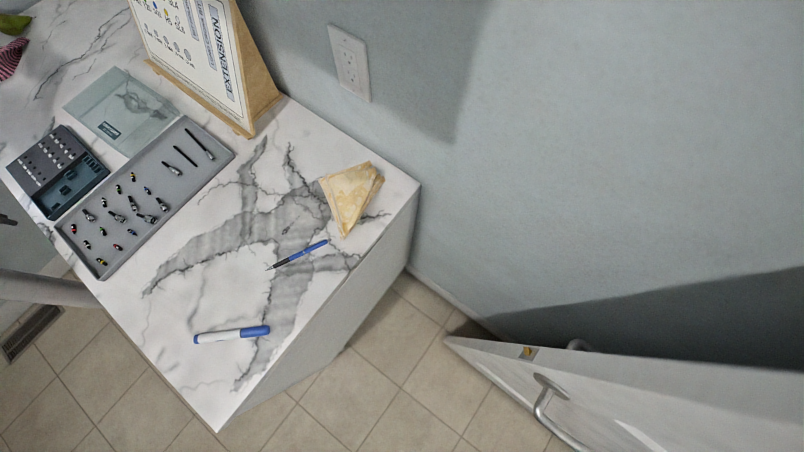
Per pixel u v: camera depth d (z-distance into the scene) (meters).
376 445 1.197
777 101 0.179
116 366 1.275
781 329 0.314
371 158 0.647
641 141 0.261
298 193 0.613
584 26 0.220
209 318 0.521
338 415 1.235
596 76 0.243
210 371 0.490
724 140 0.217
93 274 0.528
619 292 0.472
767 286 0.286
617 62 0.225
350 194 0.538
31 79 0.723
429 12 0.296
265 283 0.546
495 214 0.533
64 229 0.571
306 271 0.556
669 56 0.200
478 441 1.209
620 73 0.229
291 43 0.507
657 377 0.239
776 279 0.274
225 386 0.482
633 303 0.470
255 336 0.502
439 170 0.537
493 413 1.248
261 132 0.667
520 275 0.674
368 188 0.563
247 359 0.498
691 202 0.274
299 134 0.666
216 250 0.566
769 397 0.160
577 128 0.294
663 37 0.194
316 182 0.623
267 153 0.647
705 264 0.318
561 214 0.416
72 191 0.602
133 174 0.613
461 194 0.555
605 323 0.590
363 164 0.598
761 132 0.197
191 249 0.566
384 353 1.329
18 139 0.653
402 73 0.395
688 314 0.402
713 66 0.188
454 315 1.394
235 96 0.595
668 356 0.529
